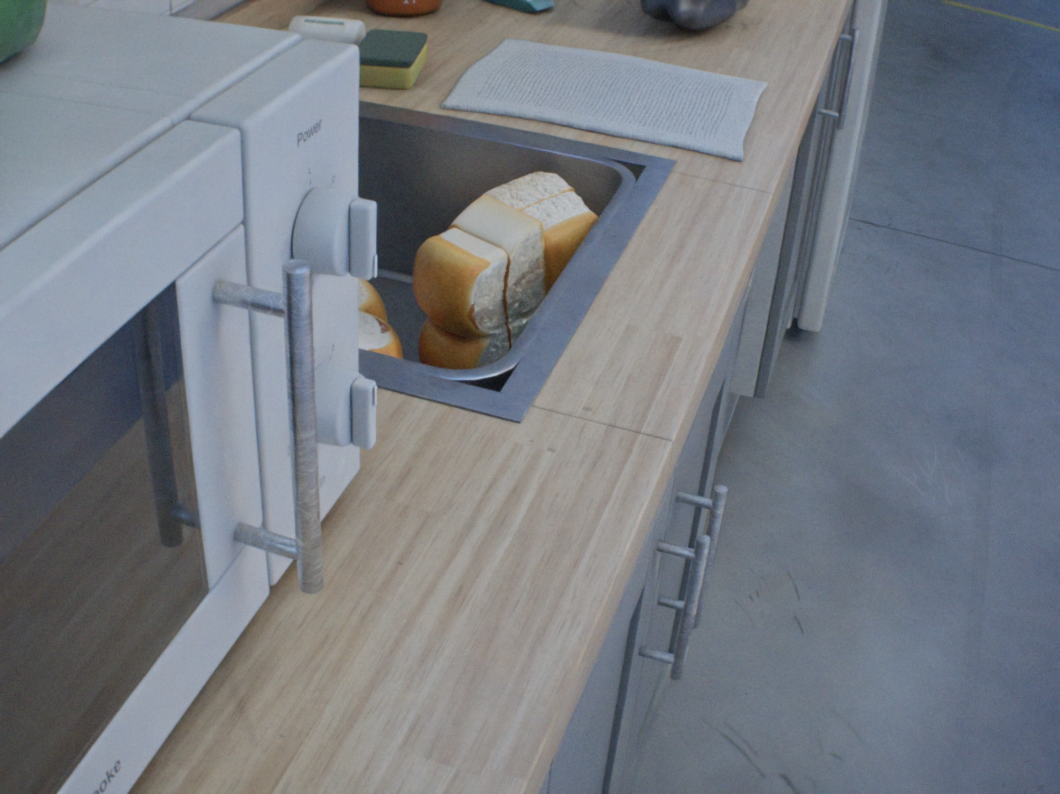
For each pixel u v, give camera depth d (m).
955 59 4.438
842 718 1.797
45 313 0.400
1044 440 2.426
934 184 3.432
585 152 1.160
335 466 0.692
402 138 1.199
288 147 0.547
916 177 3.460
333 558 0.691
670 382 0.858
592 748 1.065
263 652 0.628
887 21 4.747
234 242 0.520
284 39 0.589
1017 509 2.235
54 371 0.413
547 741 0.600
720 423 1.423
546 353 0.873
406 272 1.269
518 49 1.376
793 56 1.454
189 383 0.511
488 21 1.472
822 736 1.767
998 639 1.948
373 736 0.589
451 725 0.599
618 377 0.859
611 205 1.072
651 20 1.521
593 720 1.023
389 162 1.215
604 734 1.127
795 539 2.132
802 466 2.305
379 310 1.099
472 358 1.054
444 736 0.593
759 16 1.579
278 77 0.550
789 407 2.460
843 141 2.385
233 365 0.546
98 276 0.427
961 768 1.719
